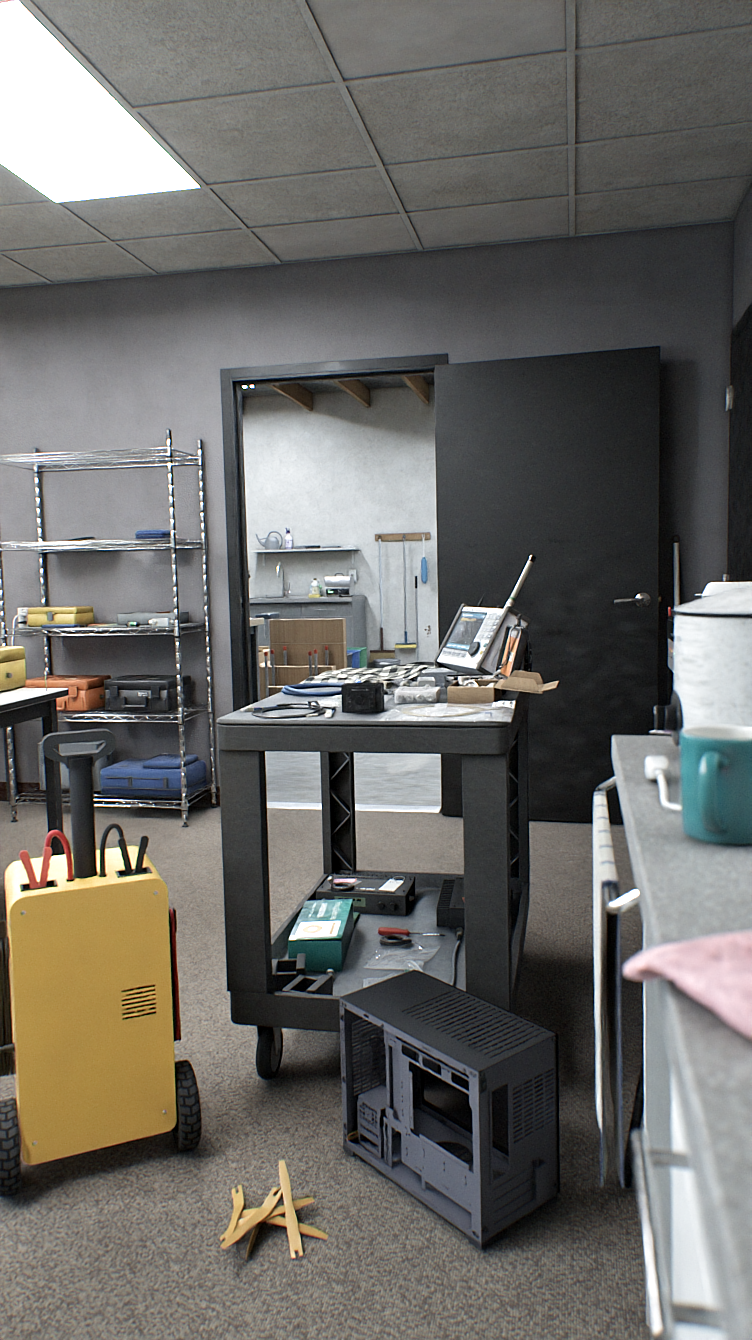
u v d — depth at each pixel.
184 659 4.814
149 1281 1.609
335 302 4.494
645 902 0.748
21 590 4.959
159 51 2.708
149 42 2.663
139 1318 1.531
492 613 2.692
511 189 3.728
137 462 4.766
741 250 3.939
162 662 4.840
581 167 3.544
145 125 3.129
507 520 4.330
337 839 3.007
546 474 4.266
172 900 3.465
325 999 2.108
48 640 4.937
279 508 10.127
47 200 3.740
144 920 1.877
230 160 3.413
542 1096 1.736
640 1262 1.626
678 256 4.178
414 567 9.897
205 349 4.641
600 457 4.197
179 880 3.690
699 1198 0.431
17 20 2.537
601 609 4.257
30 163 3.389
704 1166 0.412
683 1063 0.493
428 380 9.457
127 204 3.792
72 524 4.867
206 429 4.678
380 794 5.030
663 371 4.233
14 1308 1.561
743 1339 0.321
